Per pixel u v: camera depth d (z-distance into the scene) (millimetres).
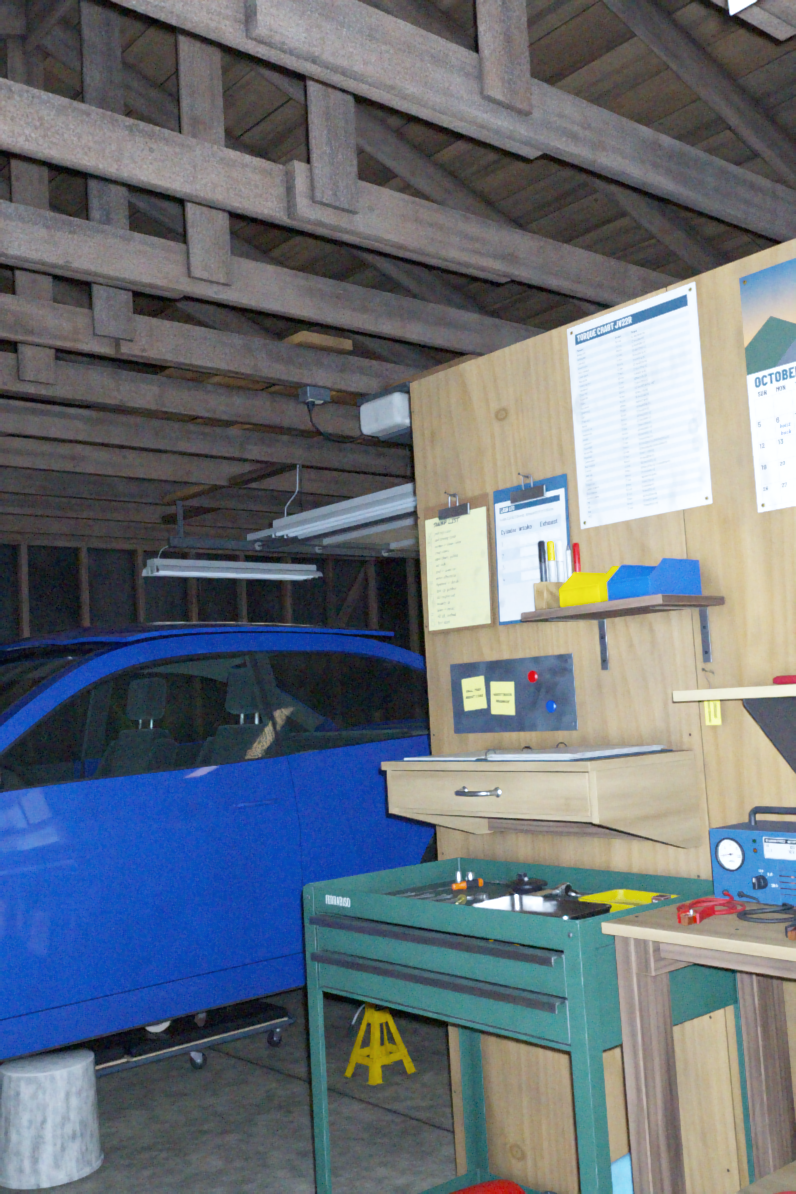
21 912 3301
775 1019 2167
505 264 3425
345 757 4140
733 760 2304
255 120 4909
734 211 3114
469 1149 2784
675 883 2376
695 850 2368
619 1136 2506
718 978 2205
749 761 2277
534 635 2707
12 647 4301
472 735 2858
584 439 2601
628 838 2472
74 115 2622
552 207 5080
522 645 2736
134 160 2708
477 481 2857
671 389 2426
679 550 2406
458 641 2900
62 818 3427
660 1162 1922
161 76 4765
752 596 2277
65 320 3889
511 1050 2746
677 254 4997
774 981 2178
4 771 4903
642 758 2266
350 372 4601
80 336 3918
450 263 3340
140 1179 3338
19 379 4353
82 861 3431
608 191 4695
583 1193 1954
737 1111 2290
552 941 2014
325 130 3007
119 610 7995
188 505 6898
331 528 5914
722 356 2336
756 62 4127
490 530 2820
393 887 2716
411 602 9058
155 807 3620
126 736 5000
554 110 2674
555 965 2011
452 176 4997
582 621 2599
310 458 5968
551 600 2457
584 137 2735
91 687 3702
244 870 3773
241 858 3770
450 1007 2207
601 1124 1953
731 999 2223
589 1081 1947
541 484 2692
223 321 6379
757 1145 2133
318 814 3989
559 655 2647
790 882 2009
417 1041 4513
